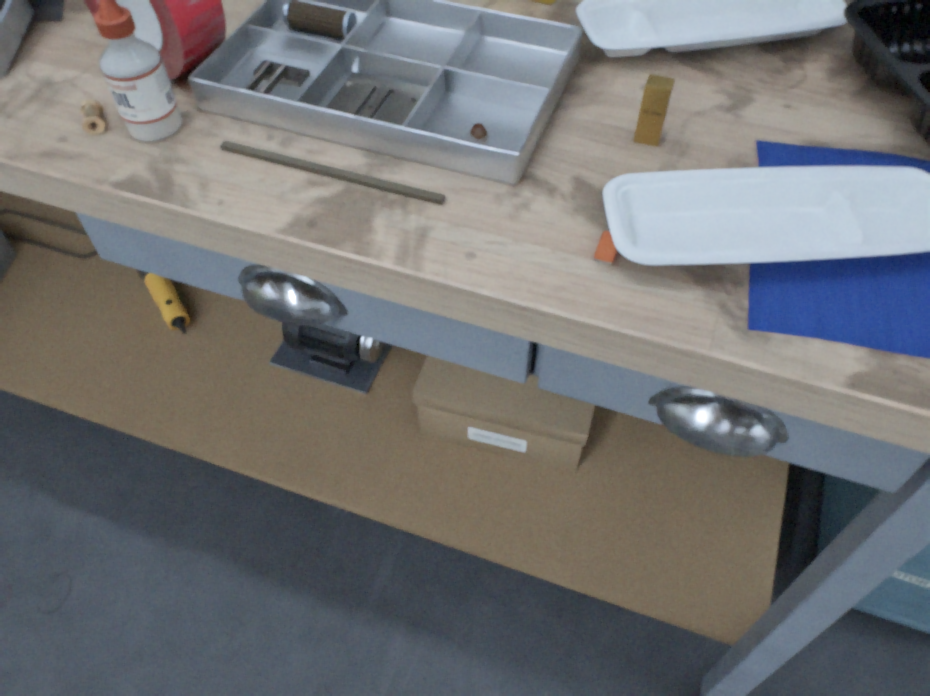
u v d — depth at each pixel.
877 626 1.231
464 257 0.537
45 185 0.607
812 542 1.316
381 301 0.616
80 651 1.214
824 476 1.370
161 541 1.323
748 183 0.551
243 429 1.223
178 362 1.302
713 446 0.561
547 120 0.619
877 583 0.703
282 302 0.627
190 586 1.276
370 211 0.565
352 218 0.560
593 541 1.108
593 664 1.199
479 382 1.129
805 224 0.552
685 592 1.063
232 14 0.726
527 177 0.586
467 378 1.133
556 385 0.620
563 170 0.591
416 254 0.539
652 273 0.527
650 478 1.168
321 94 0.635
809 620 0.808
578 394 0.619
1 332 1.343
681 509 1.137
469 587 1.272
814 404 0.488
